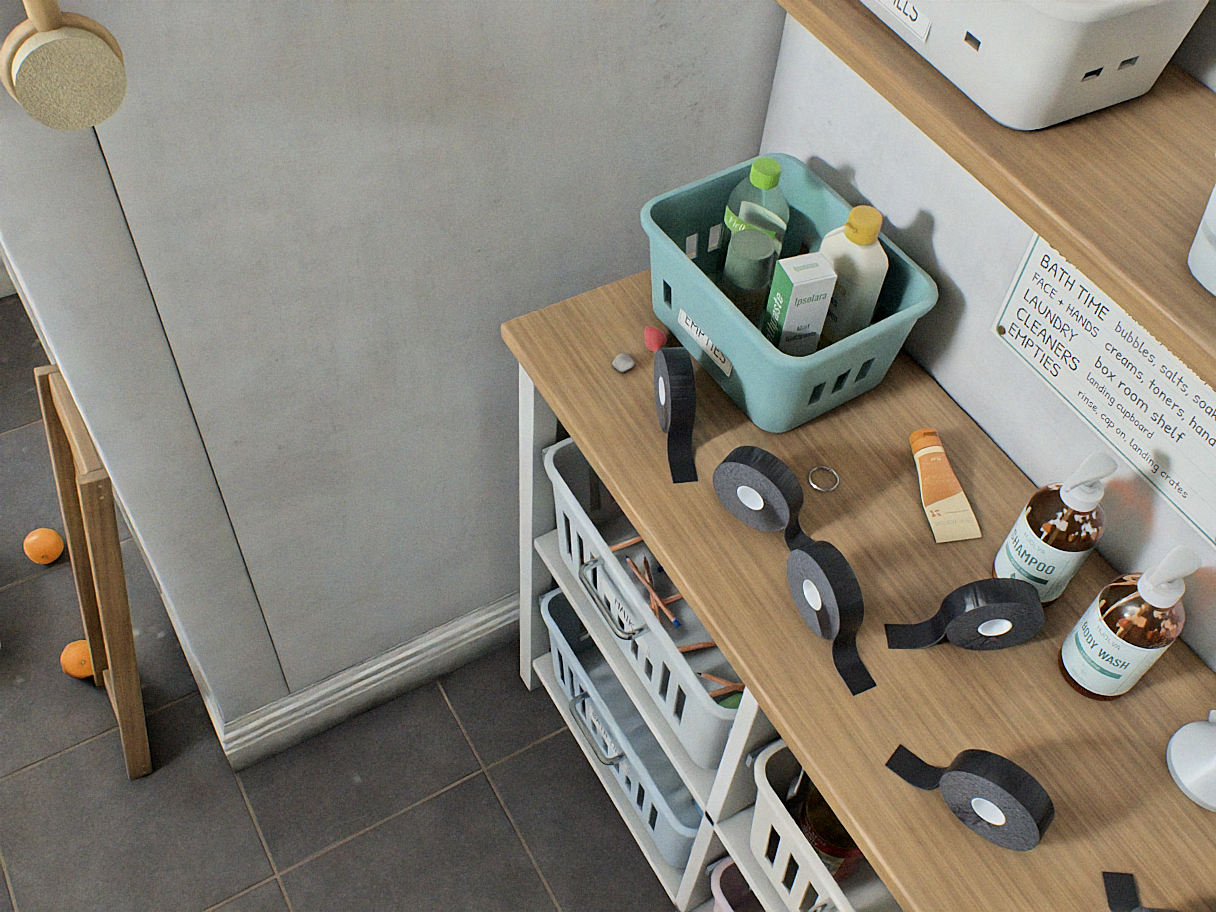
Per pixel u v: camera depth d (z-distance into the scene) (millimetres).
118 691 1590
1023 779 899
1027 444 1172
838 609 999
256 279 1140
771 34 1263
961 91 831
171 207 1033
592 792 1809
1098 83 789
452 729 1858
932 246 1186
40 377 1371
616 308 1297
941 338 1228
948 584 1102
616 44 1161
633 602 1280
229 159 1028
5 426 2170
